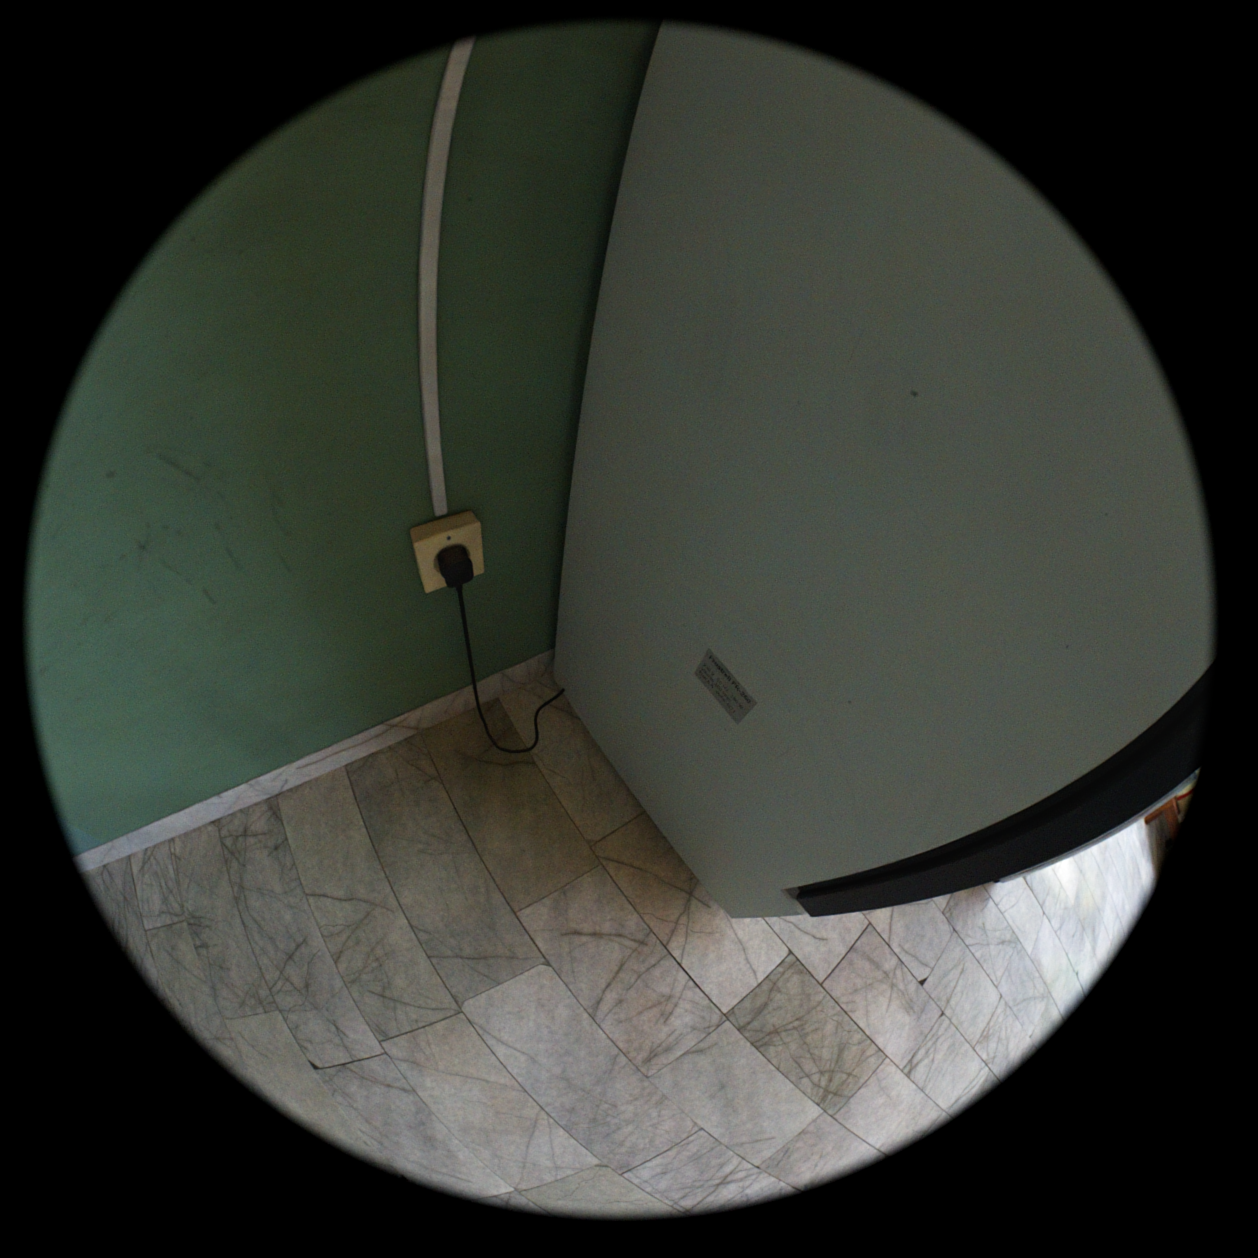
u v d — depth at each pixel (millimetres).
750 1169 190
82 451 89
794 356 199
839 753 280
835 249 140
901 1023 399
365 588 431
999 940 491
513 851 610
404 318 251
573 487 479
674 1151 242
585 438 419
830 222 131
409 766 666
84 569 135
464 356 314
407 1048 325
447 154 144
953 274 99
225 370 172
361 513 364
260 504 274
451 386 330
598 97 144
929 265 106
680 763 502
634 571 436
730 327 224
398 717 641
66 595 120
